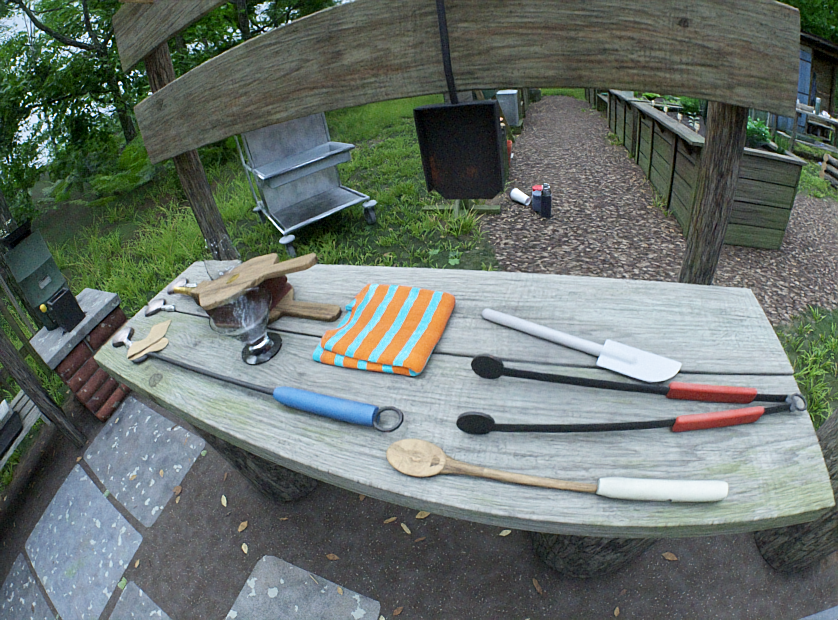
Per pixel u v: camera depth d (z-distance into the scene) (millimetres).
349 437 395
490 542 773
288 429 411
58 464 968
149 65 553
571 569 621
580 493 298
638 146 2817
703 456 289
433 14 393
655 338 441
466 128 480
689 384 342
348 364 484
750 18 246
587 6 330
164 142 656
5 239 832
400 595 679
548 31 368
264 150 2173
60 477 911
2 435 740
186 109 586
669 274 1541
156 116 615
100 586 570
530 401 402
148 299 2150
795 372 910
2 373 1117
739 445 282
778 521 206
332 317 575
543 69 402
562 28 360
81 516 779
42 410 897
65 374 1019
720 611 438
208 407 451
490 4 366
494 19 378
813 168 2721
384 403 431
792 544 410
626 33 335
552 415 380
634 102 2603
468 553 757
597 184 2576
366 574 731
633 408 363
